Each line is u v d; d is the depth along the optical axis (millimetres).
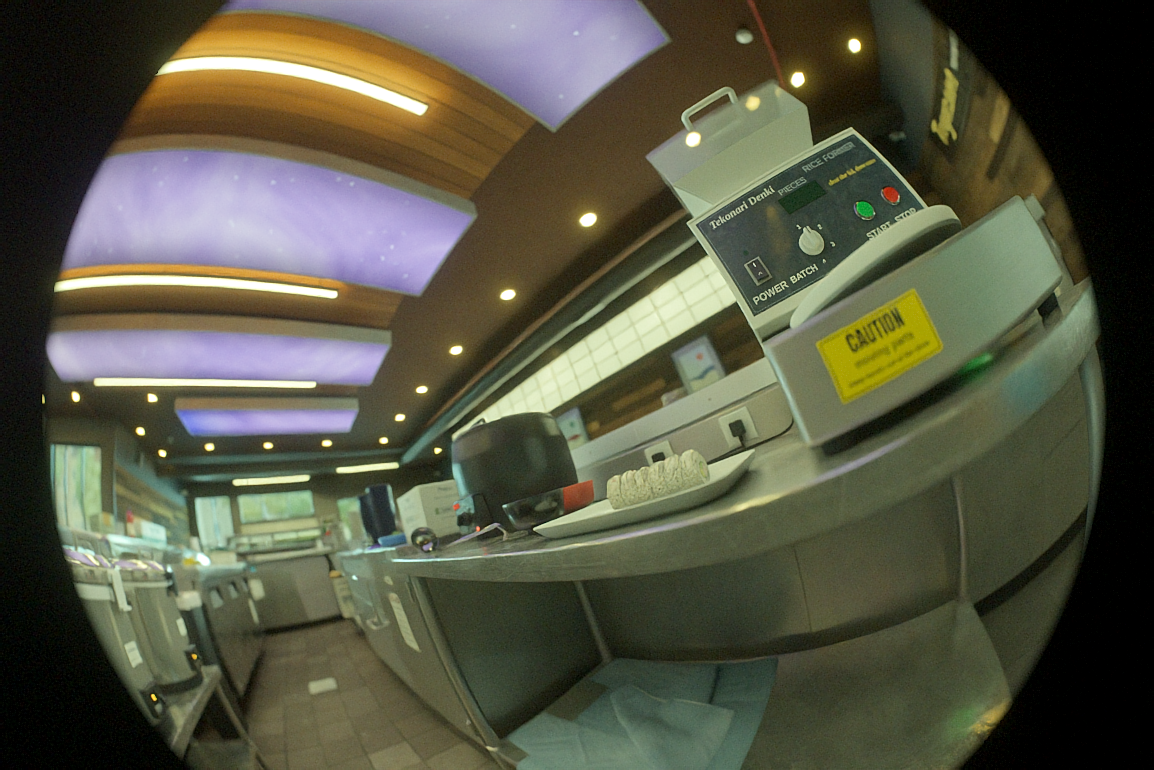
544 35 782
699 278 3072
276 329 1865
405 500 962
